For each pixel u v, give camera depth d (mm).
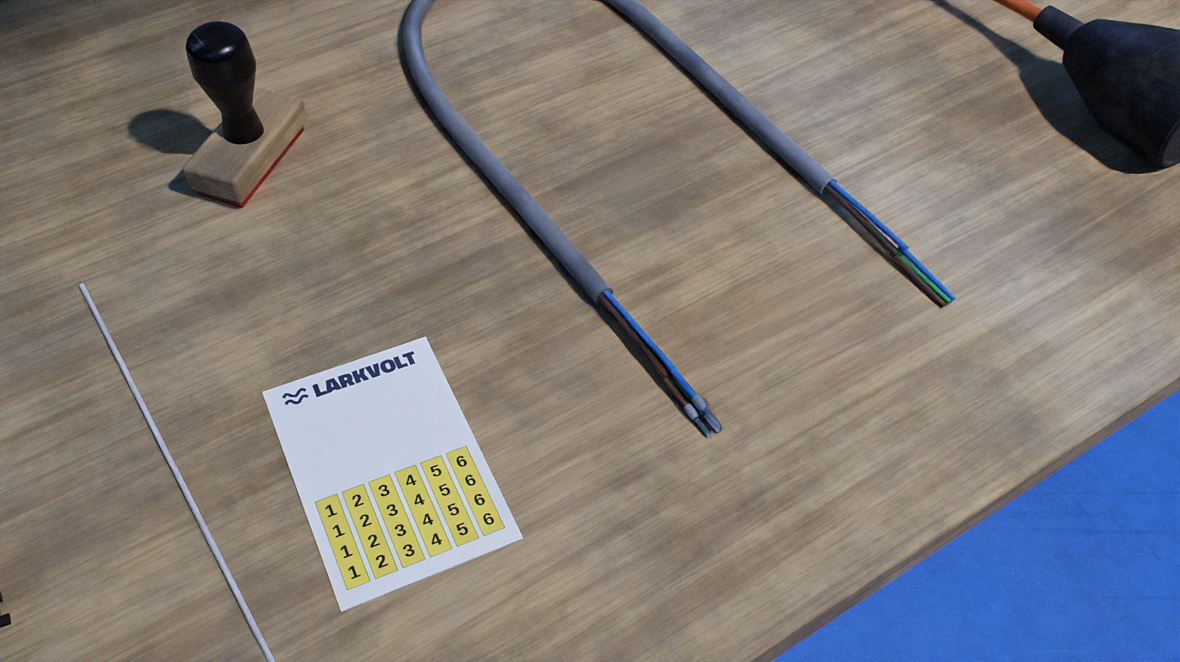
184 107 470
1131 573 589
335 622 332
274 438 371
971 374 394
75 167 447
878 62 500
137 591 337
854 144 467
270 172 447
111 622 330
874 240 433
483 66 492
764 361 396
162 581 339
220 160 427
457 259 422
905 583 582
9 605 333
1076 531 603
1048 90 491
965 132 473
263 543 347
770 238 432
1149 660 559
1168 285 422
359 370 387
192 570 341
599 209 440
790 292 416
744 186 450
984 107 483
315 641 328
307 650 327
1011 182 455
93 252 419
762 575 345
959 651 560
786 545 351
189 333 397
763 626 334
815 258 426
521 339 399
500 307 408
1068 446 377
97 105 470
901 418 382
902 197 448
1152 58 437
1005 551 595
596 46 502
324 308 405
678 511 358
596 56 498
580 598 339
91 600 334
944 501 362
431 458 366
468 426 374
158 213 432
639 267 421
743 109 467
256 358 391
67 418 374
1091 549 597
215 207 435
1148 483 623
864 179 454
